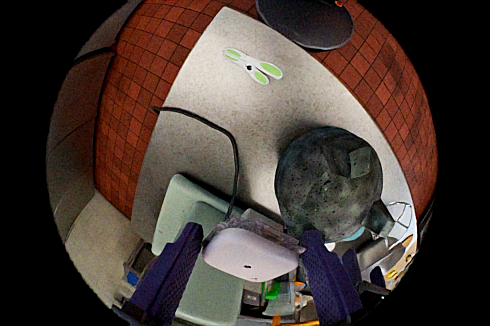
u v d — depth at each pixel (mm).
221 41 234
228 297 205
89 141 1315
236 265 115
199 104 293
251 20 208
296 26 653
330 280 69
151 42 980
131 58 1053
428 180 1057
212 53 246
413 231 372
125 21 820
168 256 85
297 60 232
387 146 264
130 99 1246
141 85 1174
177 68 1085
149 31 924
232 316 179
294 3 569
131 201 1916
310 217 219
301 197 220
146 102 1245
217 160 342
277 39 220
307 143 233
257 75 246
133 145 1476
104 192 2009
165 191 410
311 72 238
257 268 113
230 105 287
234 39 230
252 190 364
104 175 1810
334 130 234
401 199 314
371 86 905
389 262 343
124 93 1223
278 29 681
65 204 1019
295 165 226
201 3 796
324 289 68
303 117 277
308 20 616
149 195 431
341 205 199
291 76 248
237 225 110
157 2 750
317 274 85
